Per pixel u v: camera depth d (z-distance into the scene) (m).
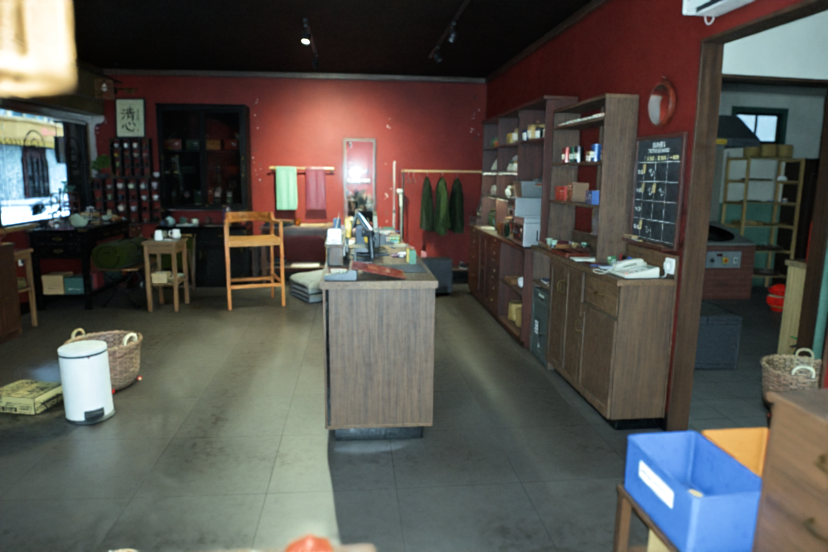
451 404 3.664
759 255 7.762
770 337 5.281
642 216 3.515
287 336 5.143
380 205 7.798
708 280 6.877
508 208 5.346
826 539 1.268
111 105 7.215
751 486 1.727
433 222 7.321
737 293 6.949
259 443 3.092
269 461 2.899
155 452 2.965
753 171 7.543
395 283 2.988
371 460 2.929
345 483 2.704
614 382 3.225
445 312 6.125
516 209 5.114
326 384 3.054
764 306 6.586
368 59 6.493
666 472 1.736
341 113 7.535
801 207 7.241
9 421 3.282
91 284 6.170
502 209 6.205
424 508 2.508
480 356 4.648
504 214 6.217
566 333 3.910
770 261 7.746
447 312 6.126
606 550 2.227
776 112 7.432
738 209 7.613
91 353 3.266
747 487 1.745
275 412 3.501
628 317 3.165
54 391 3.526
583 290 3.625
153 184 7.345
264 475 2.762
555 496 2.612
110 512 2.423
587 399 3.535
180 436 3.154
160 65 6.900
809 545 1.352
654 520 1.809
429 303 3.036
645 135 3.494
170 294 6.832
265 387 3.908
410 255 3.564
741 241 6.913
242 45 5.811
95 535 2.263
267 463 2.879
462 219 7.343
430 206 7.289
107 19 4.792
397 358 3.070
